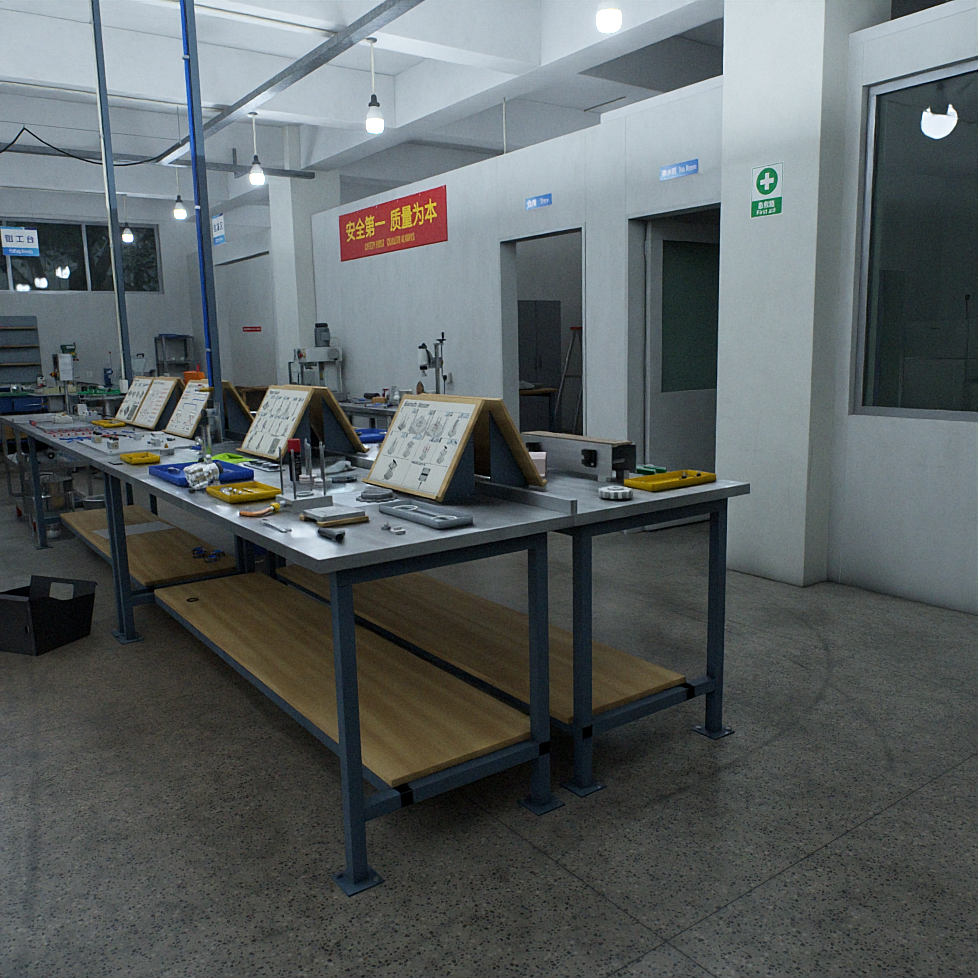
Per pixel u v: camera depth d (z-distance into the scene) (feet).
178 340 42.264
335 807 8.165
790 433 14.707
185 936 6.402
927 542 13.682
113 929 6.493
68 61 19.597
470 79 21.475
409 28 17.333
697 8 16.070
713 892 6.773
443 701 8.755
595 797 8.235
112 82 20.184
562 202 19.667
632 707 8.674
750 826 7.676
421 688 9.098
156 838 7.704
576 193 19.258
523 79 20.248
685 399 19.507
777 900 6.654
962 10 12.295
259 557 17.964
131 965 6.106
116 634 13.231
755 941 6.206
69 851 7.526
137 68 20.459
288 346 31.532
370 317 27.660
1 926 6.546
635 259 18.335
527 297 35.800
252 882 7.040
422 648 10.475
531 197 20.526
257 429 12.414
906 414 13.880
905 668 11.194
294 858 7.361
